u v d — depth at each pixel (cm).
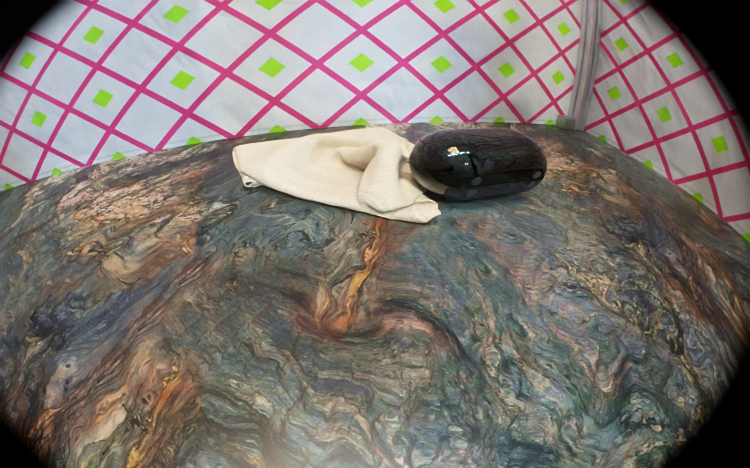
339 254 27.3
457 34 45.1
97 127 41.9
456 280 24.9
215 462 13.5
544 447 13.7
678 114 36.7
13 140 36.8
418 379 18.3
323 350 20.0
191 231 29.9
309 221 31.1
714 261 25.6
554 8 42.2
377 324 21.7
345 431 15.6
